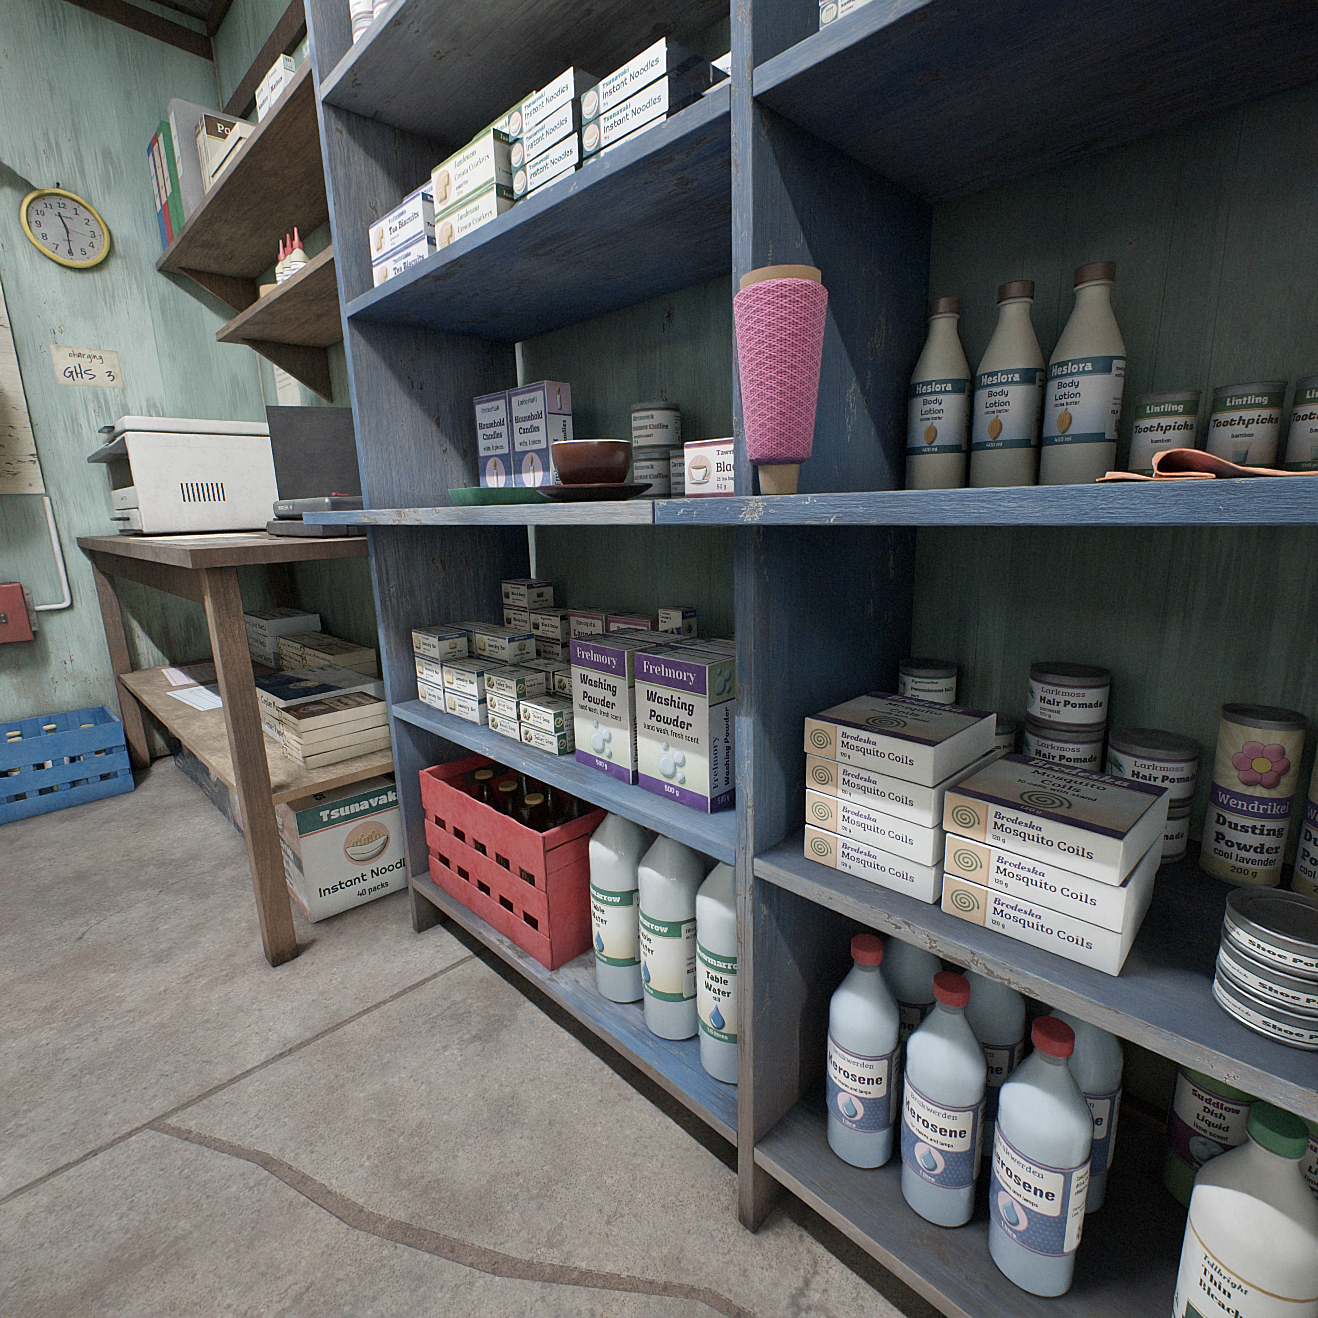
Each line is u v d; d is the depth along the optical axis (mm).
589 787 852
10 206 1944
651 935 871
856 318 677
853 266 661
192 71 2183
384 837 1459
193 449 1901
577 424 1268
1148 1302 592
